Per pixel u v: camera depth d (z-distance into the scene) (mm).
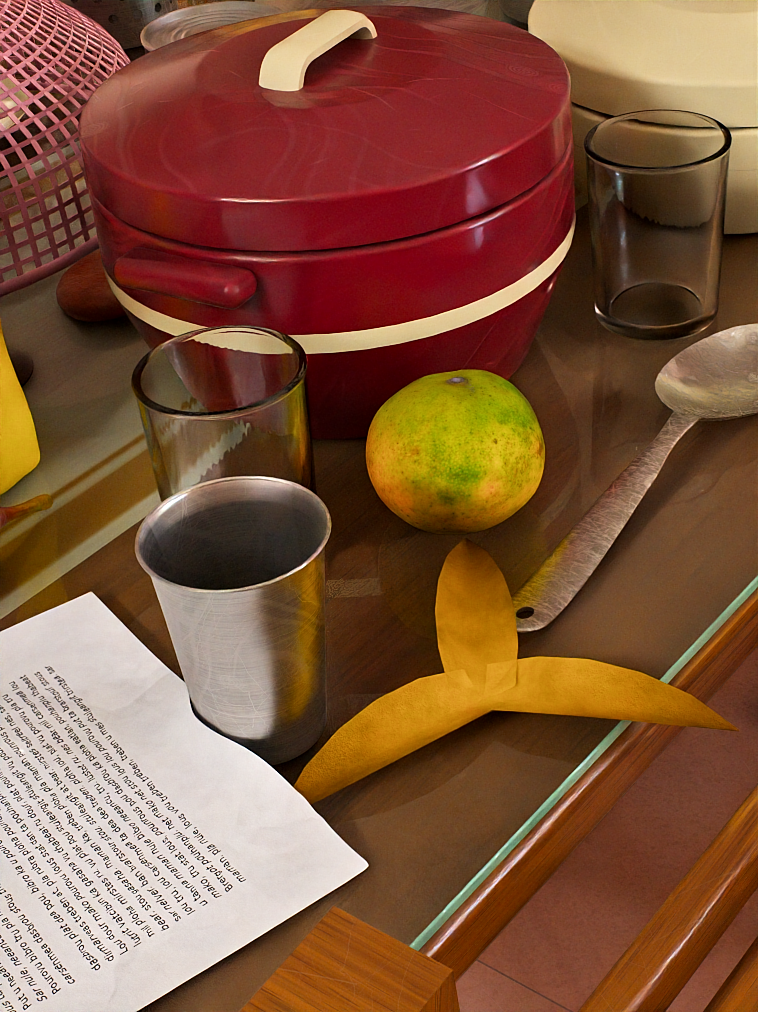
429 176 758
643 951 570
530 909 1590
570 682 684
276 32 874
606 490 785
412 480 748
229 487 664
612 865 1625
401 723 674
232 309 768
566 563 752
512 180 785
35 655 736
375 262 770
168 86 837
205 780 664
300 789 652
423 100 795
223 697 645
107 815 655
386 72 817
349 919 354
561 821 649
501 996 1513
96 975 593
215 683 642
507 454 747
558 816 648
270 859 629
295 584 619
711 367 871
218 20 1021
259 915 608
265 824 642
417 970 342
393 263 772
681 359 870
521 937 1565
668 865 1620
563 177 827
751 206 966
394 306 784
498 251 796
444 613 717
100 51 1088
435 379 771
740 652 738
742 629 732
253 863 628
